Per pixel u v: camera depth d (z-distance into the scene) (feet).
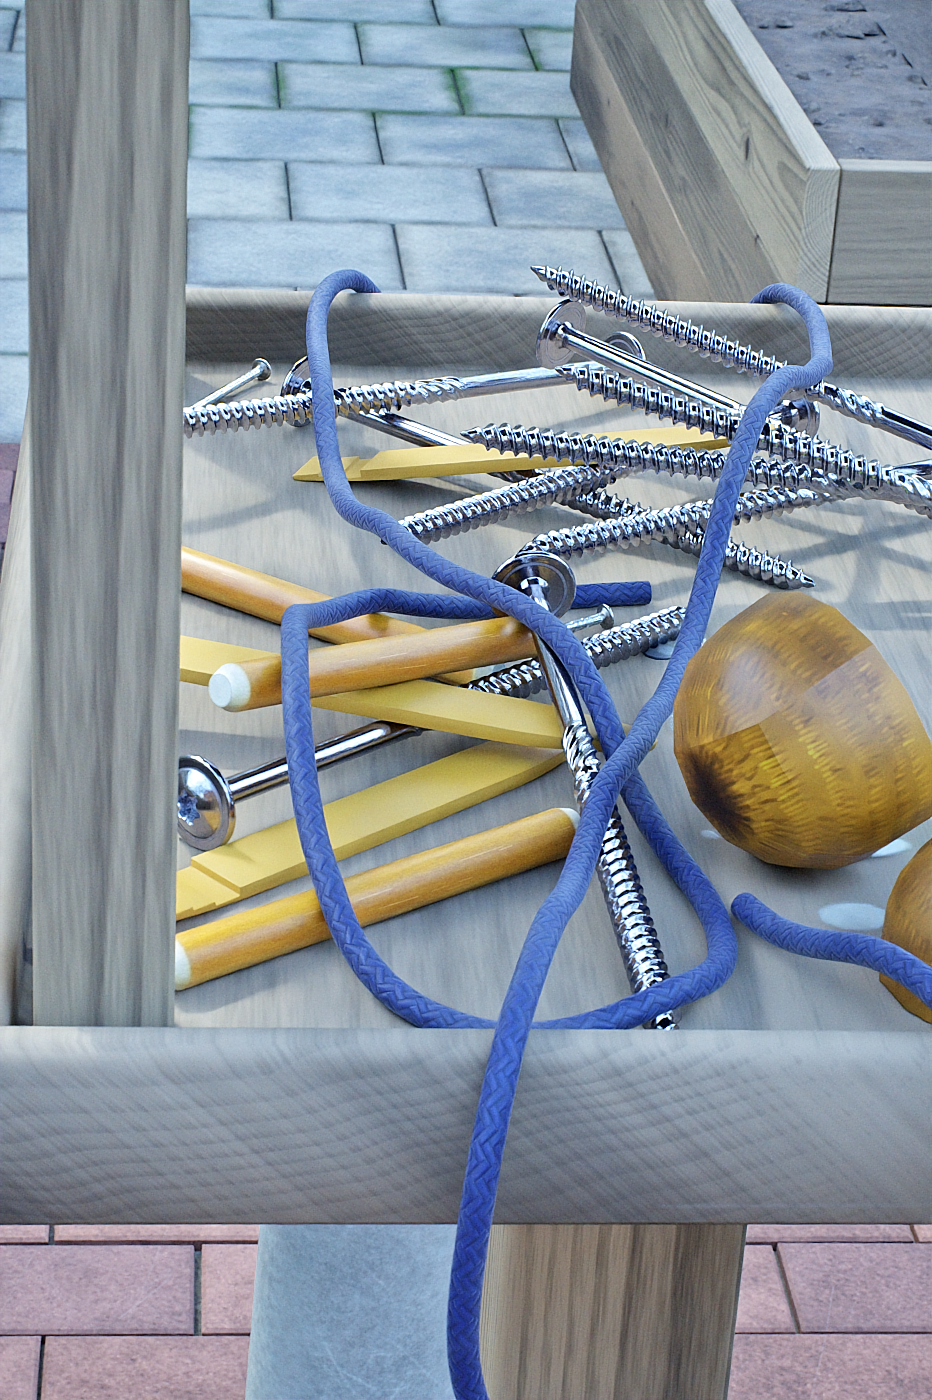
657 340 2.841
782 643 1.905
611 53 15.148
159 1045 1.659
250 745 2.122
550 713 2.102
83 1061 1.652
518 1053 1.657
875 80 11.926
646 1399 2.486
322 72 16.856
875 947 1.760
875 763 1.892
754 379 2.856
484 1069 1.671
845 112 11.480
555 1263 2.419
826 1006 1.850
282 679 1.980
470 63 17.226
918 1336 6.973
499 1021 1.668
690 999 1.796
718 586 2.415
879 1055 1.694
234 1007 1.813
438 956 1.878
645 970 1.830
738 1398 6.737
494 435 2.348
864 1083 1.692
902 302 10.555
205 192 14.705
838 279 10.500
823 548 2.497
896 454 2.699
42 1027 1.666
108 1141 1.671
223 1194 1.692
